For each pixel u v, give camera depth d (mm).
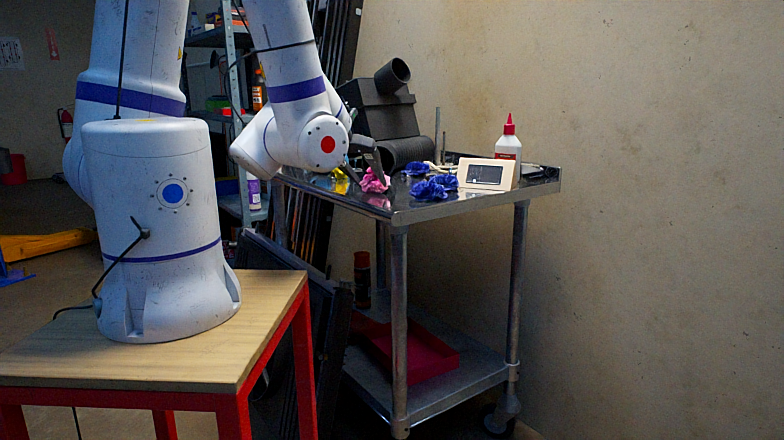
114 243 628
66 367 588
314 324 1416
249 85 3283
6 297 2830
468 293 1858
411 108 1652
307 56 775
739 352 1118
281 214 1778
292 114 797
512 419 1612
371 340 1613
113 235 624
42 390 579
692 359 1208
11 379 576
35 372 578
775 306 1045
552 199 1470
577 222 1412
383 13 2000
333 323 1371
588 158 1349
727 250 1103
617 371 1386
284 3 733
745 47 1011
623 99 1240
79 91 733
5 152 3699
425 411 1357
